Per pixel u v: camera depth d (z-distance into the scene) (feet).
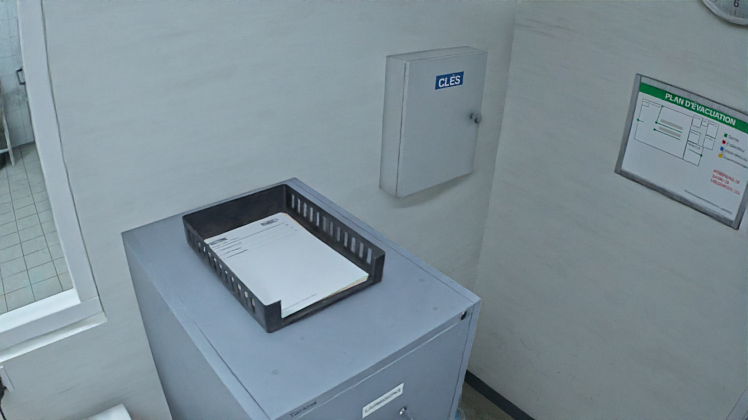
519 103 5.844
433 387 3.149
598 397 6.020
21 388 3.370
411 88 4.472
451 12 4.825
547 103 5.543
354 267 3.261
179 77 3.383
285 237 3.531
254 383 2.422
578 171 5.480
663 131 4.524
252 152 4.038
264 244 3.444
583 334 5.998
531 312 6.594
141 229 3.581
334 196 4.816
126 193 3.460
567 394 6.432
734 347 4.379
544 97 5.550
